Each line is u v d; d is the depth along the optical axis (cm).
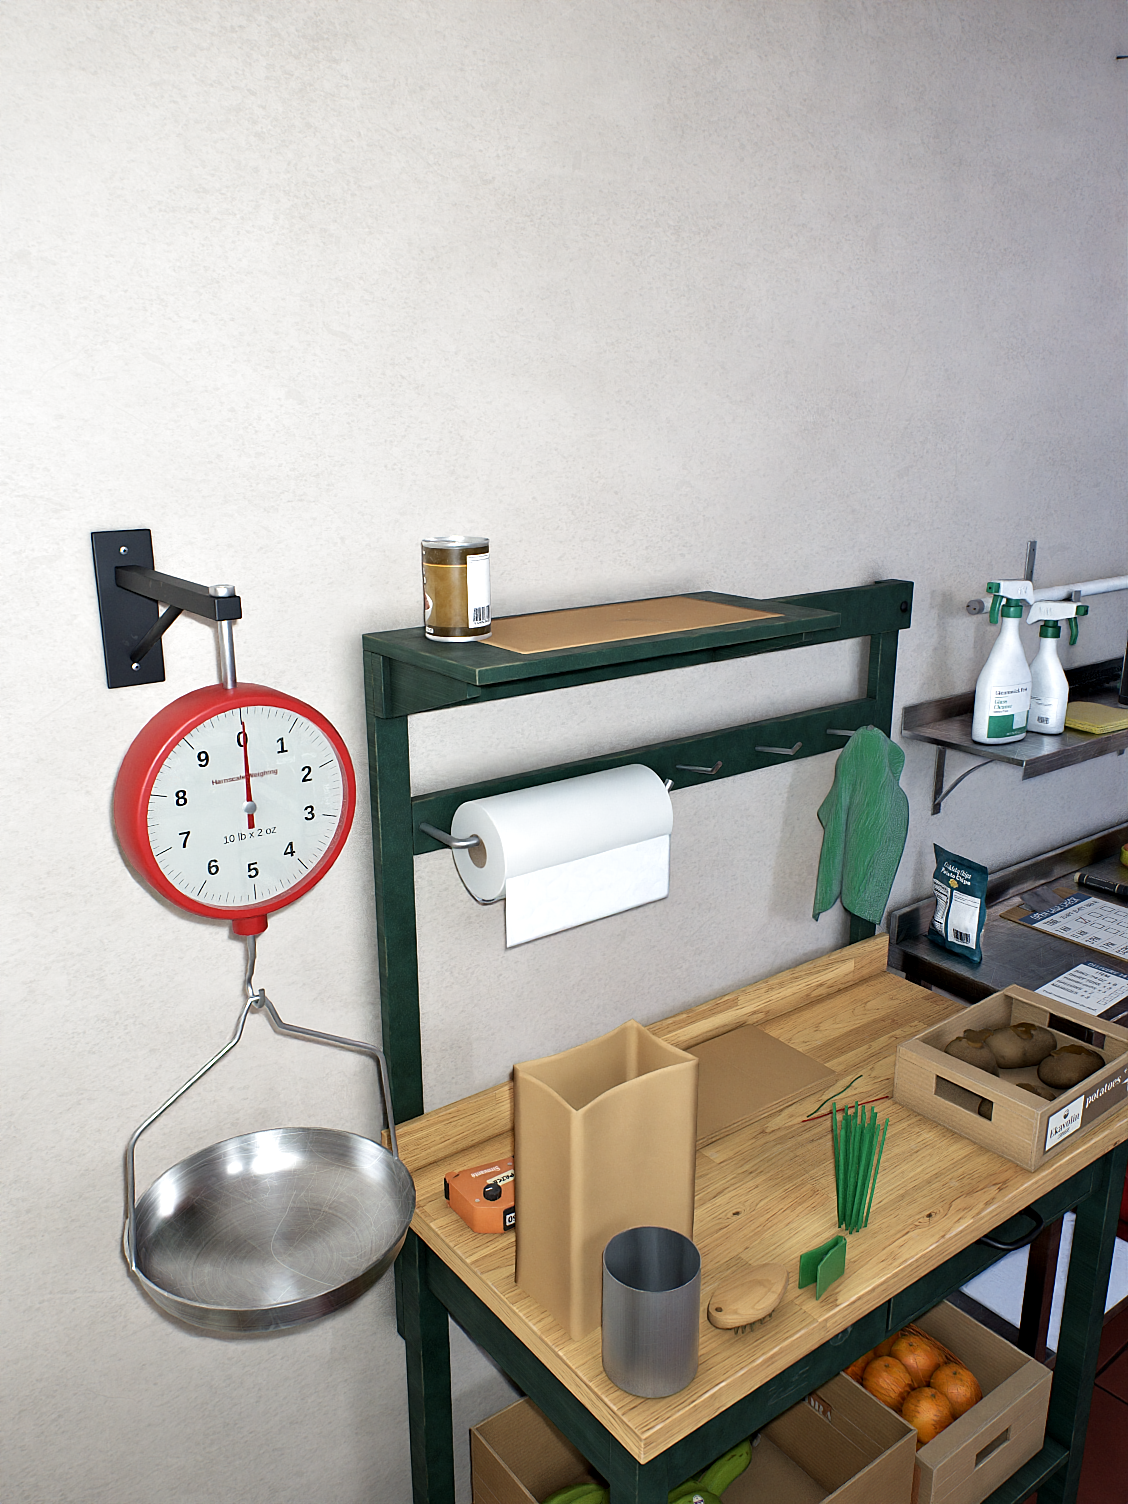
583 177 145.4
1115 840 260.7
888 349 185.1
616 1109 126.2
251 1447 158.4
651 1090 128.8
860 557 192.2
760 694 185.2
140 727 127.7
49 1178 133.0
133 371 119.2
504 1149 162.2
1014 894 240.1
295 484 132.1
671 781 159.8
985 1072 163.7
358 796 145.9
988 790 230.2
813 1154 161.0
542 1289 133.8
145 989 134.8
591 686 164.3
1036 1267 207.4
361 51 125.8
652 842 152.9
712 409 166.2
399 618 143.8
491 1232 145.6
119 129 113.6
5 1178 129.9
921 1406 182.1
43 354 114.0
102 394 118.0
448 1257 144.8
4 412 113.1
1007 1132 158.9
